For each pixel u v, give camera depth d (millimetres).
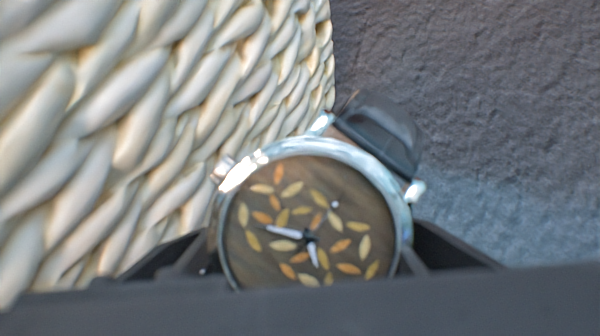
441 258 90
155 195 119
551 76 256
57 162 85
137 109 102
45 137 79
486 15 298
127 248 114
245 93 151
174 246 96
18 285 84
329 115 79
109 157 99
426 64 278
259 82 156
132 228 113
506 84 257
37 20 75
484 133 238
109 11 86
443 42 288
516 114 243
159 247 93
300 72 197
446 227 208
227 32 130
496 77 262
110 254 108
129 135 102
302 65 200
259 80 156
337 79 281
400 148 83
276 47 163
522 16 292
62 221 91
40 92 77
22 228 86
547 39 275
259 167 76
